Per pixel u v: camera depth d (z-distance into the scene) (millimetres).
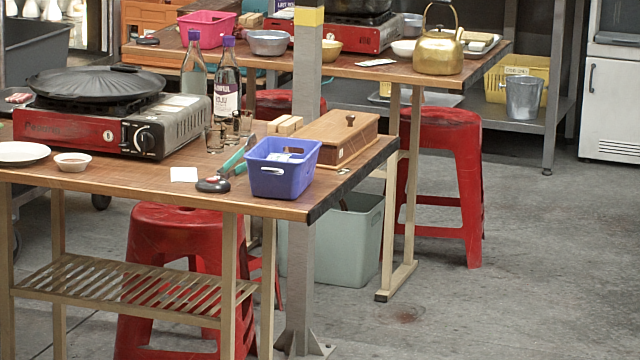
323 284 4717
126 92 3343
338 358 4161
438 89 6497
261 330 3583
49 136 3334
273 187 3042
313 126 3378
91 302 3421
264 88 6385
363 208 4825
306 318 4118
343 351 4210
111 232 5131
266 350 3592
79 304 3433
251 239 5010
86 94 3316
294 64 3937
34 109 3338
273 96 5145
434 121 4889
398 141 3559
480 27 6588
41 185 3161
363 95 6339
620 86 6041
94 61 5069
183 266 4831
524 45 6541
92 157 3305
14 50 4659
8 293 3484
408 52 4372
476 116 4964
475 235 4894
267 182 3041
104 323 4346
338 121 3430
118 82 3379
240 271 4083
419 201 5221
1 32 4482
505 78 6051
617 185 5893
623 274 4903
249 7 6743
